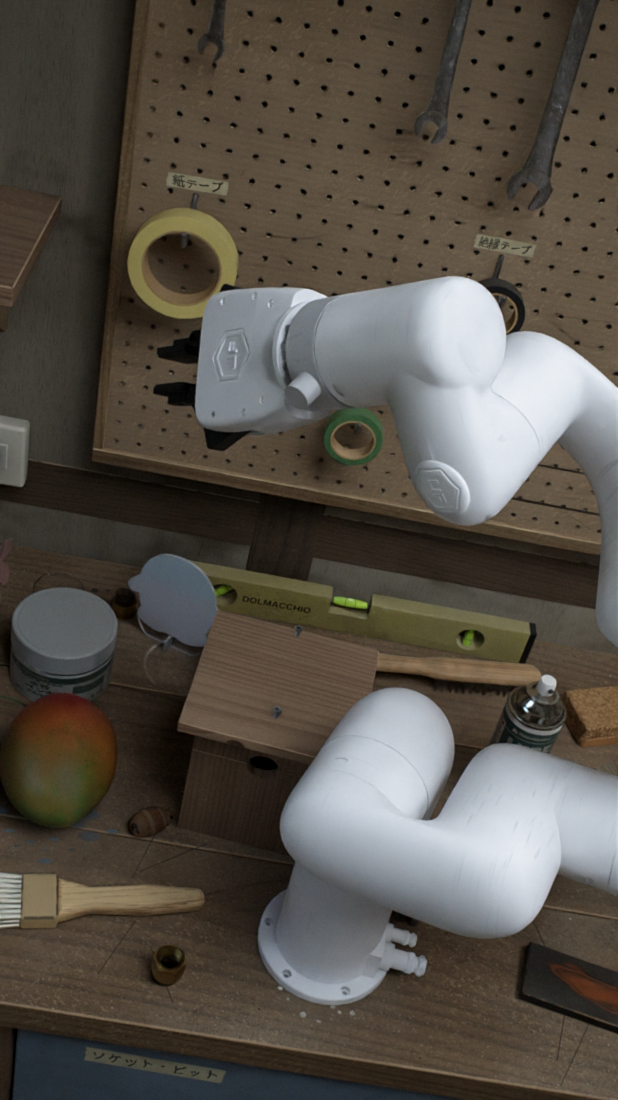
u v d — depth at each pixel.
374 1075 1.113
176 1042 1.100
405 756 0.958
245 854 1.244
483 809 0.904
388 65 1.119
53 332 1.351
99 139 1.215
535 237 1.248
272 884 1.222
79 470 1.463
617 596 0.802
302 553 1.518
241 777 1.192
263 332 0.864
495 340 0.766
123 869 1.205
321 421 1.358
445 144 1.160
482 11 1.085
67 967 1.115
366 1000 1.144
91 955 1.129
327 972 1.127
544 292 1.246
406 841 0.890
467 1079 1.107
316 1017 1.122
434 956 1.193
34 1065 1.169
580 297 1.247
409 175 1.181
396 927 1.210
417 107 1.140
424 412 0.765
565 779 0.935
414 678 1.481
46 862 1.194
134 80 1.136
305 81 1.133
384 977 1.166
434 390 0.755
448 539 1.490
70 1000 1.092
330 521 1.485
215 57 1.085
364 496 1.416
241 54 1.121
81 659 1.307
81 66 1.172
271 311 0.862
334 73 1.126
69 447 1.444
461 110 1.140
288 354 0.827
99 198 1.252
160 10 1.102
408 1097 1.161
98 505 1.493
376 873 0.909
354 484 1.407
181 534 1.513
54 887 1.154
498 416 0.774
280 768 1.175
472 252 1.225
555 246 1.215
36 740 1.186
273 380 0.854
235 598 1.503
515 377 0.796
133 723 1.349
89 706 1.238
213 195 1.206
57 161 1.231
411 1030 1.129
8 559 1.512
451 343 0.741
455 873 0.878
